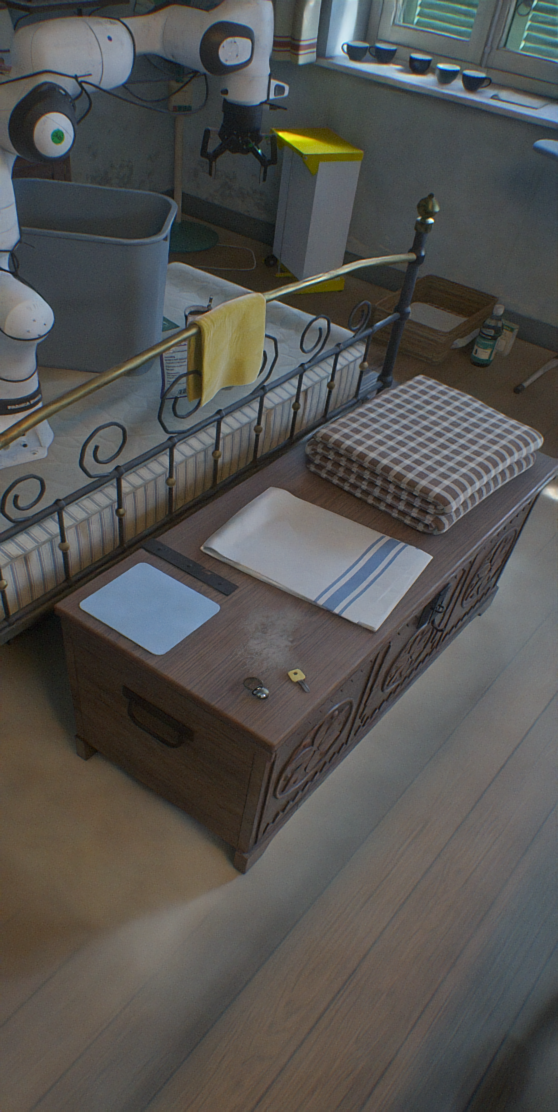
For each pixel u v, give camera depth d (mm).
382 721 1952
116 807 1725
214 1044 1419
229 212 3944
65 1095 1344
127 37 1313
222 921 1574
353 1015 1474
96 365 1902
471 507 1676
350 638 1420
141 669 1359
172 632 1388
